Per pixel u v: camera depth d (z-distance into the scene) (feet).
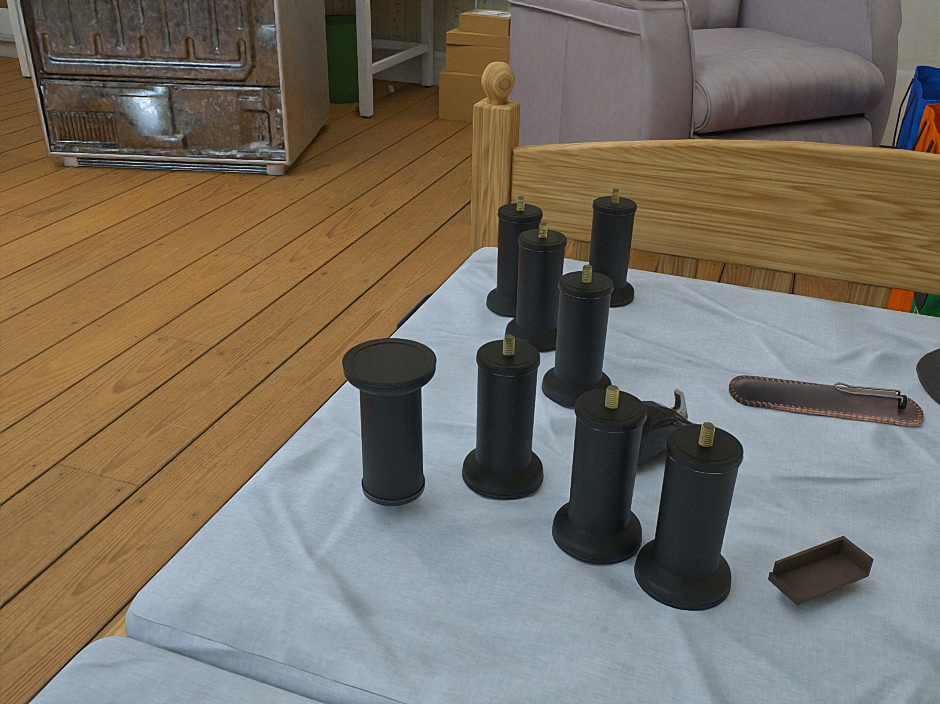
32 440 4.777
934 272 3.066
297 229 7.616
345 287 6.595
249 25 8.219
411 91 12.372
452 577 1.851
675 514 1.725
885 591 1.836
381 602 1.776
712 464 1.643
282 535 1.952
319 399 5.209
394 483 1.945
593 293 2.302
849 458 2.255
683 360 2.683
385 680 1.615
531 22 7.899
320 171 9.064
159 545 4.069
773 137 7.163
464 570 1.867
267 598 1.777
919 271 3.082
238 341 5.815
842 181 3.040
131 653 1.650
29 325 5.946
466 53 10.677
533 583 1.836
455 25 12.324
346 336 5.911
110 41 8.352
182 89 8.541
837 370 2.657
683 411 2.230
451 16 12.288
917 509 2.078
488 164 3.430
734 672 1.639
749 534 1.983
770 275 3.282
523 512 2.033
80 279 6.612
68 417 4.981
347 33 11.202
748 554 1.926
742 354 2.726
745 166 3.129
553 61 7.699
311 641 1.685
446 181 8.871
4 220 7.645
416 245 7.357
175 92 8.563
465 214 8.040
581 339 2.370
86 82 8.569
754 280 3.311
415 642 1.685
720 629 1.734
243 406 5.123
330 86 11.527
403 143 10.048
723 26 8.666
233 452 4.722
